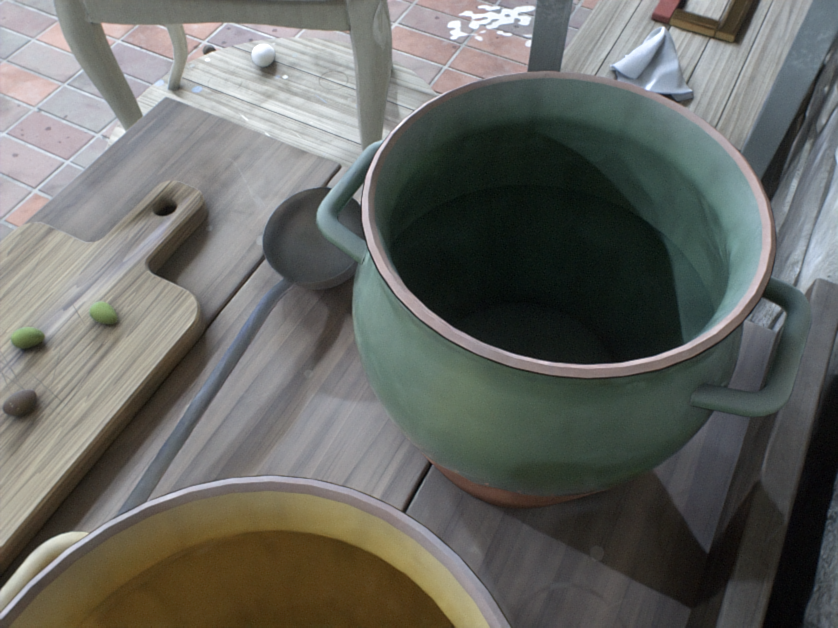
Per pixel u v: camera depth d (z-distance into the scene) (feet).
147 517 0.834
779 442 1.417
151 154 2.201
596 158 1.414
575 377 0.939
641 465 1.141
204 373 1.773
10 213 5.792
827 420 1.639
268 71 4.898
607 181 1.469
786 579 1.462
